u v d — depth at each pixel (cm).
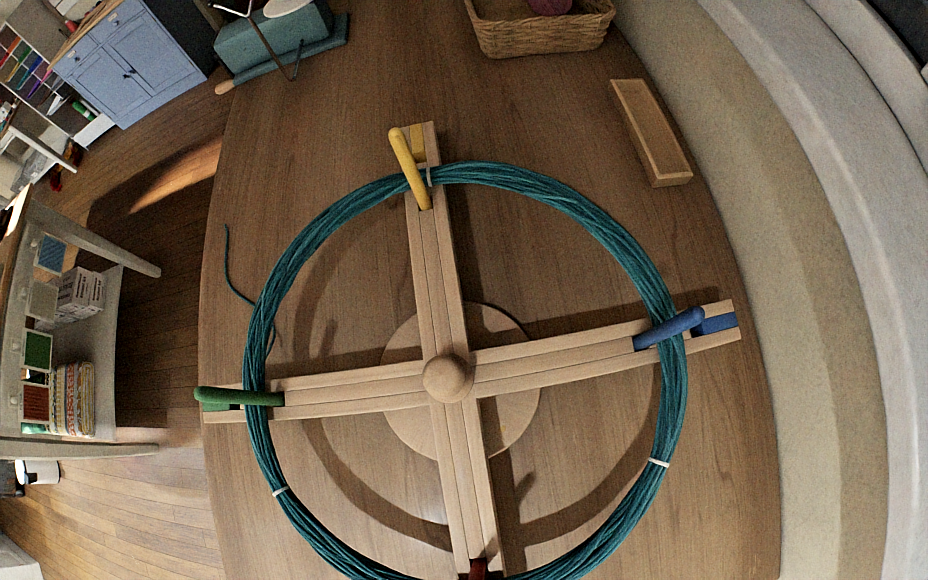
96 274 106.3
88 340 106.5
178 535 104.4
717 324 28.2
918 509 8.1
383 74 48.2
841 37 16.7
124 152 171.4
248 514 34.0
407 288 38.8
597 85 43.5
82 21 107.0
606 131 41.3
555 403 34.0
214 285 42.2
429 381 26.5
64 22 104.2
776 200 27.0
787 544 25.3
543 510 31.4
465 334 30.7
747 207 31.9
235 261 42.6
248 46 47.4
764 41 17.4
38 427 92.6
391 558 31.5
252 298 40.9
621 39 45.8
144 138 170.2
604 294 36.2
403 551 31.6
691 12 29.3
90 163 179.9
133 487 111.6
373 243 40.7
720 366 32.6
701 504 29.2
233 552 32.8
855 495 17.1
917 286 11.6
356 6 55.4
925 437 9.2
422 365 30.5
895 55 11.7
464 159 42.2
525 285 37.4
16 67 89.4
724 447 30.4
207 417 31.4
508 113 43.5
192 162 153.1
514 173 32.1
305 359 38.1
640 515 23.7
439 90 45.9
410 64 48.1
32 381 99.5
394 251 40.1
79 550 103.8
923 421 9.5
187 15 144.2
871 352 17.2
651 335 25.0
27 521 110.6
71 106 159.8
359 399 30.3
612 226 29.9
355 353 37.6
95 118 165.2
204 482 109.7
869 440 16.7
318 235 32.9
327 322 38.9
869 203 13.4
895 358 11.9
